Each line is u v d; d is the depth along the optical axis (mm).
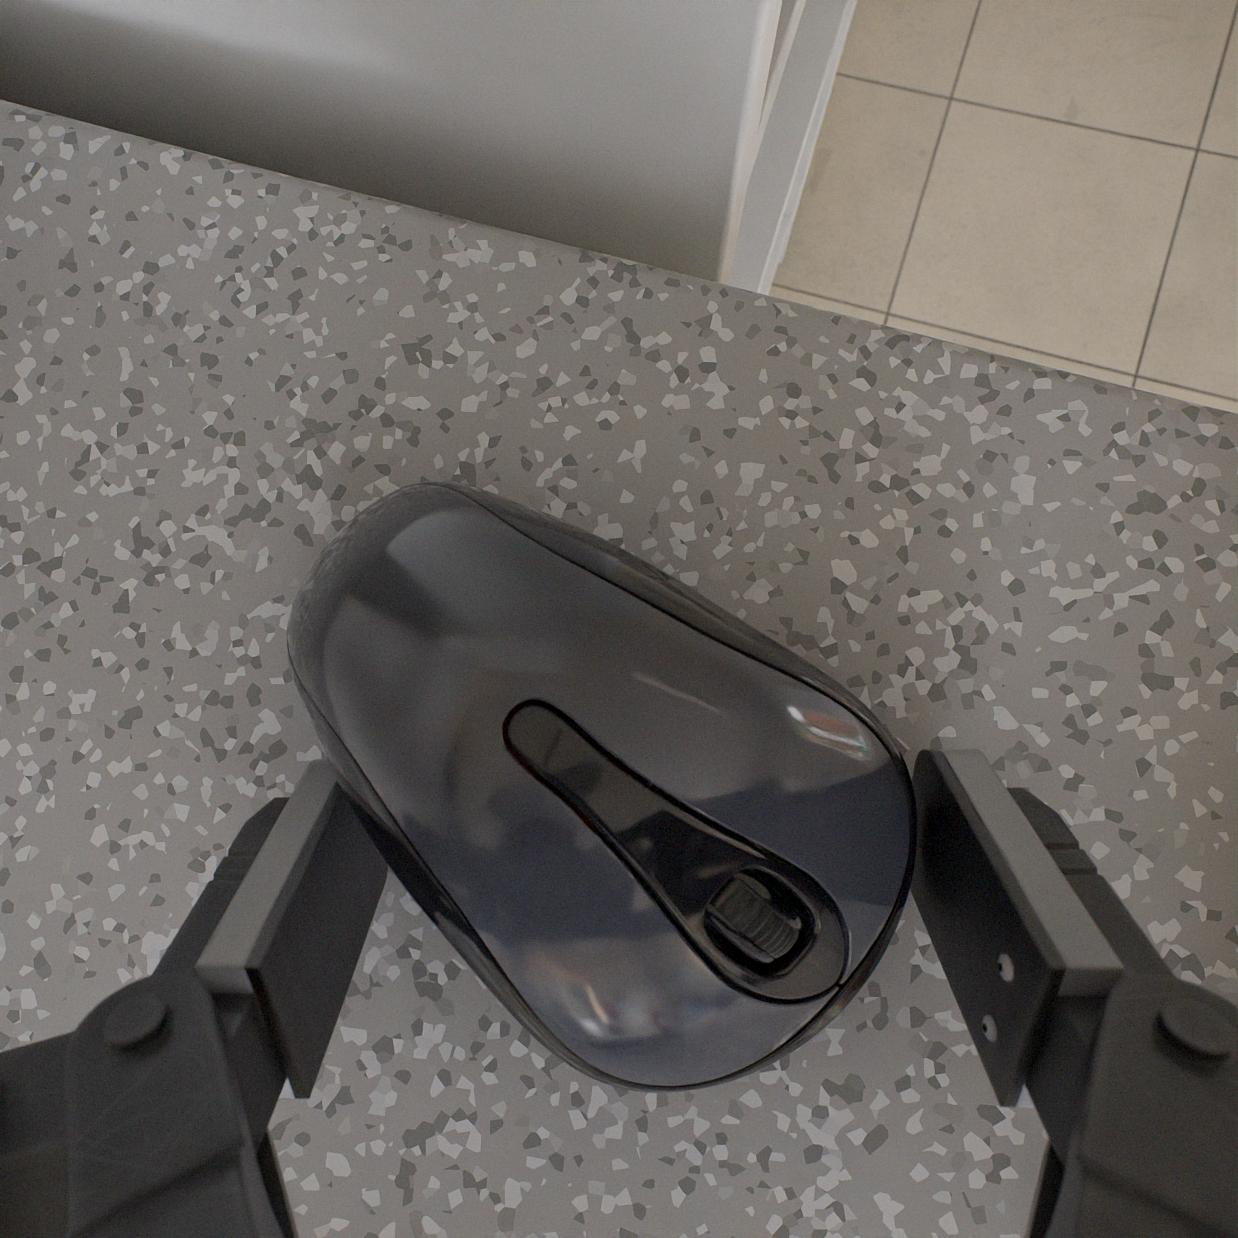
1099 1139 59
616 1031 92
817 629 122
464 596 87
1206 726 116
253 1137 79
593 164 150
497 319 132
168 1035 71
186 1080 67
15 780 128
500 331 131
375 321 133
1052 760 117
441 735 84
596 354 130
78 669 129
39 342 137
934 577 122
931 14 1118
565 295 131
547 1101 117
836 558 123
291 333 134
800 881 94
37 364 136
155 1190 59
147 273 137
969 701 119
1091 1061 66
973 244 1074
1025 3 1110
